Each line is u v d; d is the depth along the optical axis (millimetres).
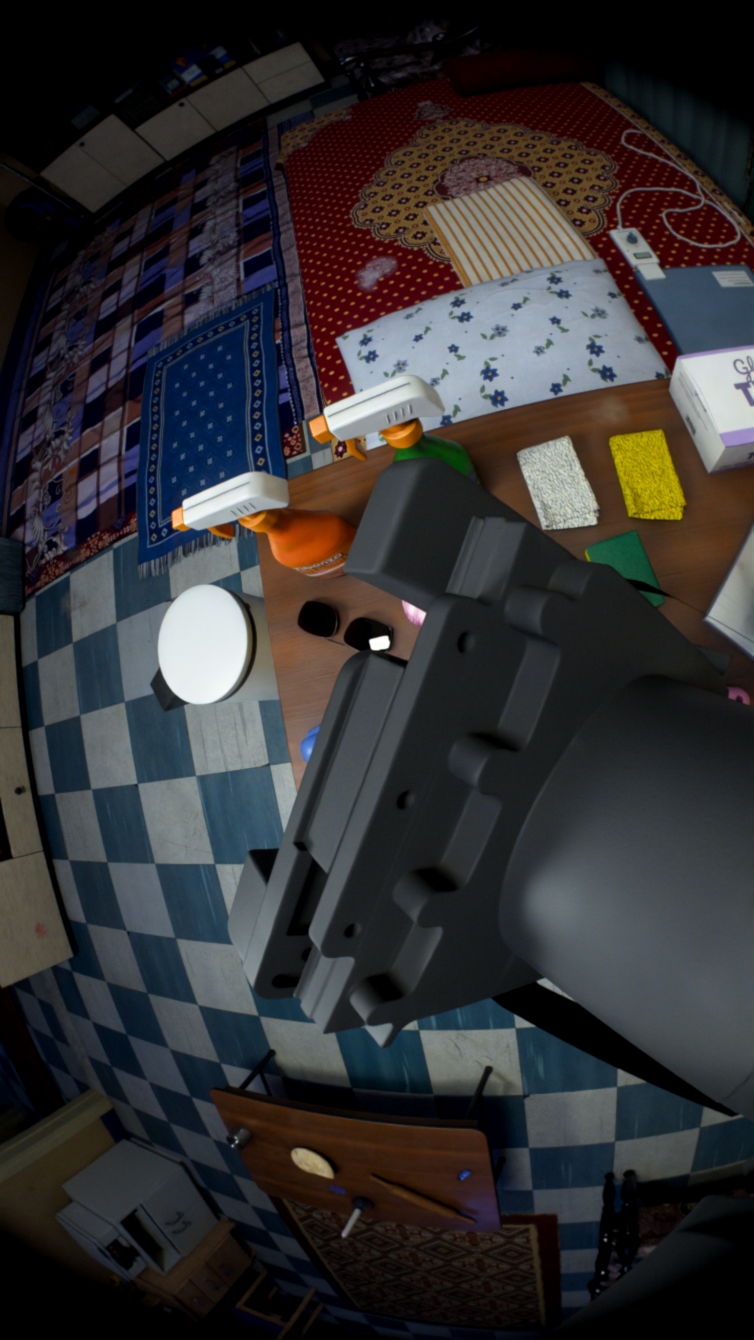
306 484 597
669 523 461
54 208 1904
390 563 71
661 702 66
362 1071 1382
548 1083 1182
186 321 1654
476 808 66
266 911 72
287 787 1456
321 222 980
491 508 79
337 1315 1468
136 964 1712
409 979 67
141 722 1655
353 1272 1410
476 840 64
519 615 59
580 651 63
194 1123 1671
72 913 1851
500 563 61
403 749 58
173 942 1631
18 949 1524
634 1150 1062
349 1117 1046
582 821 61
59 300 2100
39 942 1637
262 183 1578
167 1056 1690
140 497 1671
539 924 63
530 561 61
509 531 61
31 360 2127
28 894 1669
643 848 53
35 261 2178
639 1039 51
